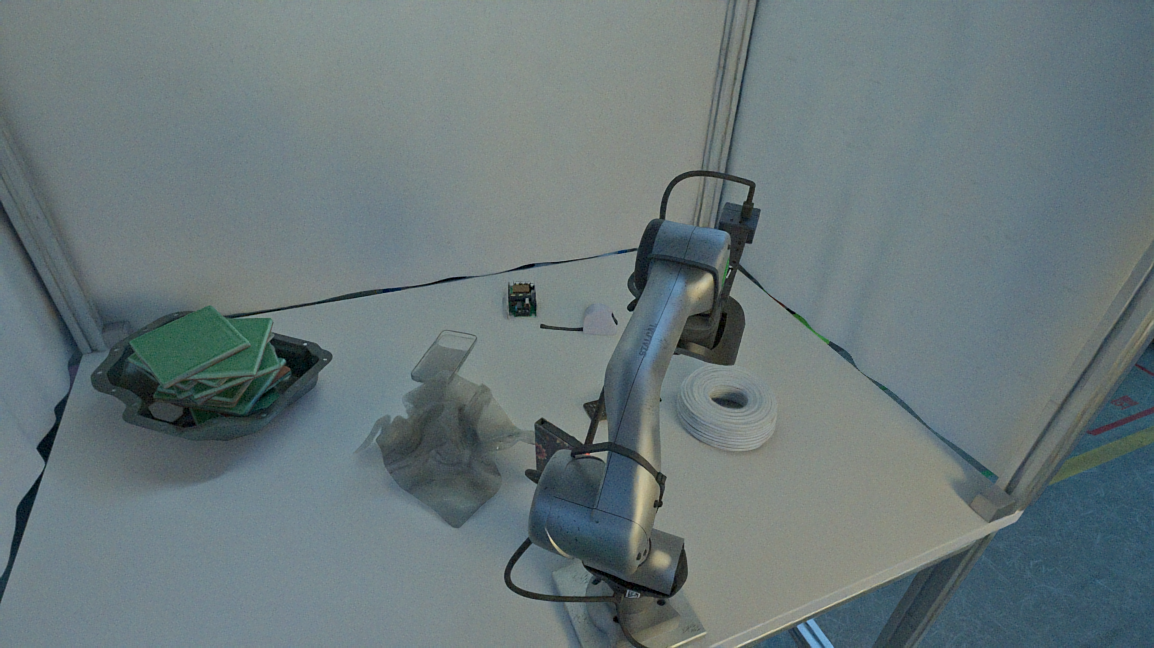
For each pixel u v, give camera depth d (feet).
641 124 4.638
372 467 3.199
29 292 3.438
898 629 3.978
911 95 3.373
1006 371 3.196
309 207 4.011
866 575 2.839
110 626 2.475
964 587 6.156
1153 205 2.502
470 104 4.036
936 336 3.536
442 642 2.492
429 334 4.140
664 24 4.278
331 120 3.798
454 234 4.541
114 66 3.240
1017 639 5.748
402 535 2.882
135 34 3.198
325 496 3.037
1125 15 2.445
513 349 4.056
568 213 4.796
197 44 3.310
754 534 2.988
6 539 2.714
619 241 5.164
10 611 2.503
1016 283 3.040
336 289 4.415
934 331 3.543
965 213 3.229
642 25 4.216
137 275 3.825
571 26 4.028
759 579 2.794
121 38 3.188
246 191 3.804
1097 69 2.565
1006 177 3.007
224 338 3.227
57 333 3.661
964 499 3.232
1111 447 7.878
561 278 4.807
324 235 4.162
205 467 3.143
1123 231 2.611
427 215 4.354
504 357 3.984
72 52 3.133
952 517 3.133
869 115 3.657
